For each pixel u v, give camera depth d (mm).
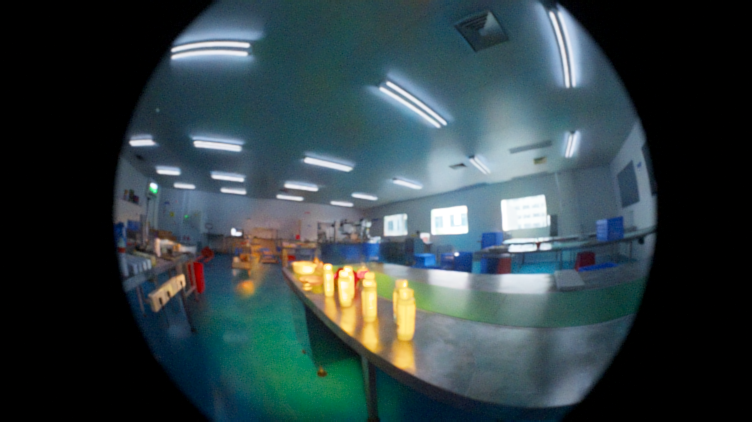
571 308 254
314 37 954
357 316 512
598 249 2259
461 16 686
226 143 2363
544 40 494
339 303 621
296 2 479
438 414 465
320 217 9419
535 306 380
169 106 655
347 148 3421
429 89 1791
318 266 1294
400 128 2740
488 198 5693
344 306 585
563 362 100
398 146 3383
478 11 564
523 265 4003
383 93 1908
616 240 654
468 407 130
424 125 2620
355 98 1983
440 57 1260
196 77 662
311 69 1378
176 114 921
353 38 1050
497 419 266
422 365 256
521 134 2382
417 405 573
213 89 1041
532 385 100
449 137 2930
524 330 281
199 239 4861
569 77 699
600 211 2304
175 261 570
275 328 1377
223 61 742
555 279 545
